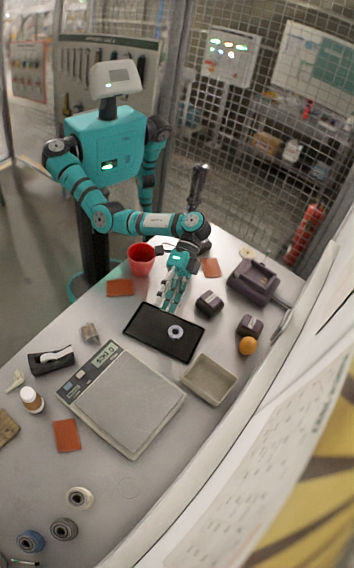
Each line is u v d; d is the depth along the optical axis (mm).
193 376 997
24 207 2706
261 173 3608
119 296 1152
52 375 929
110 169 1144
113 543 636
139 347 1039
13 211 2657
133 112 1099
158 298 781
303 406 320
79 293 1897
